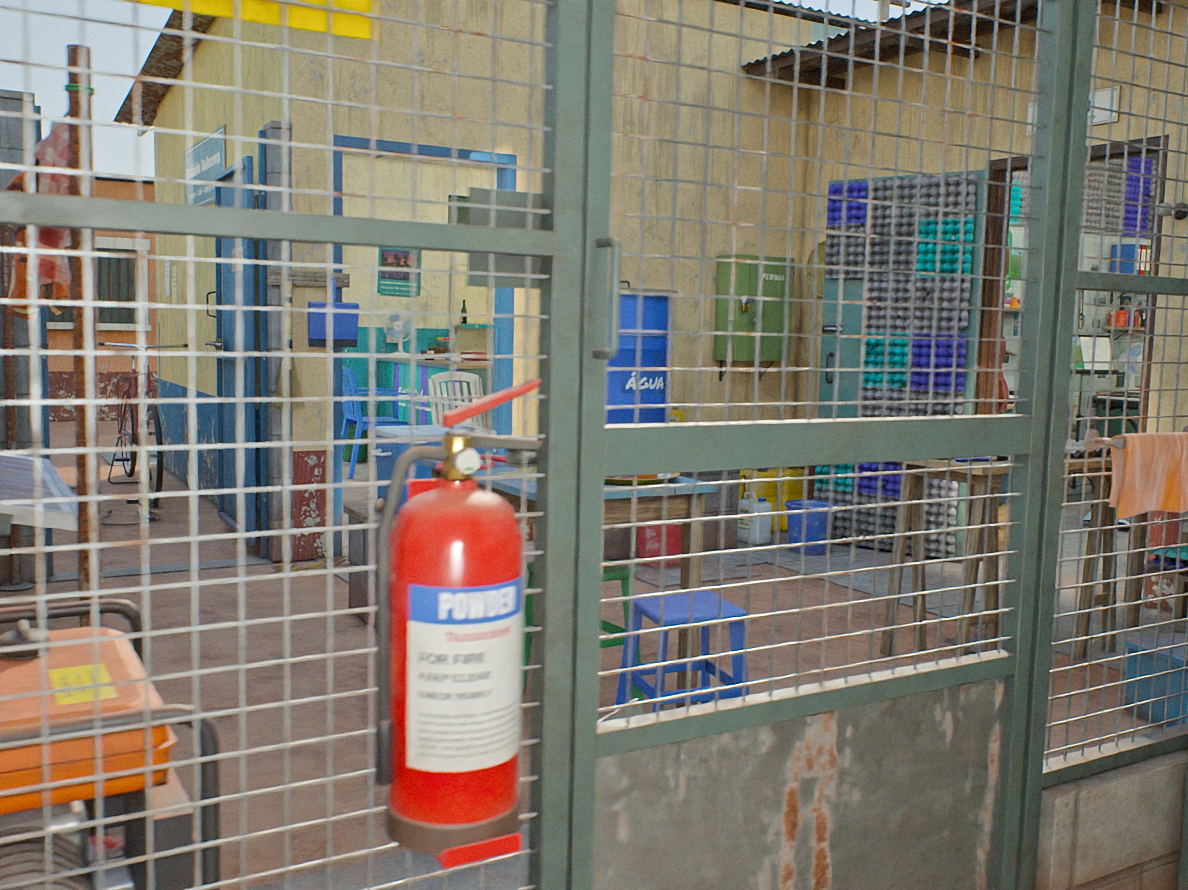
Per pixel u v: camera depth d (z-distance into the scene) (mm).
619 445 1445
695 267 6551
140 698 1434
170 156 8145
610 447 1439
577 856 1478
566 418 1396
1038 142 1826
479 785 1191
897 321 5942
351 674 3782
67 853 1486
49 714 1367
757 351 1566
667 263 6449
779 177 6797
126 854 1610
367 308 9626
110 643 1670
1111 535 4187
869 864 1789
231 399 1202
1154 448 1893
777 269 6589
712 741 1599
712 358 6680
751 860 1660
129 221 1118
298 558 5524
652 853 1565
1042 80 1816
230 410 6103
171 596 4776
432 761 1180
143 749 1397
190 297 1174
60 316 12332
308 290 5414
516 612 1213
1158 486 1916
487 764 1193
